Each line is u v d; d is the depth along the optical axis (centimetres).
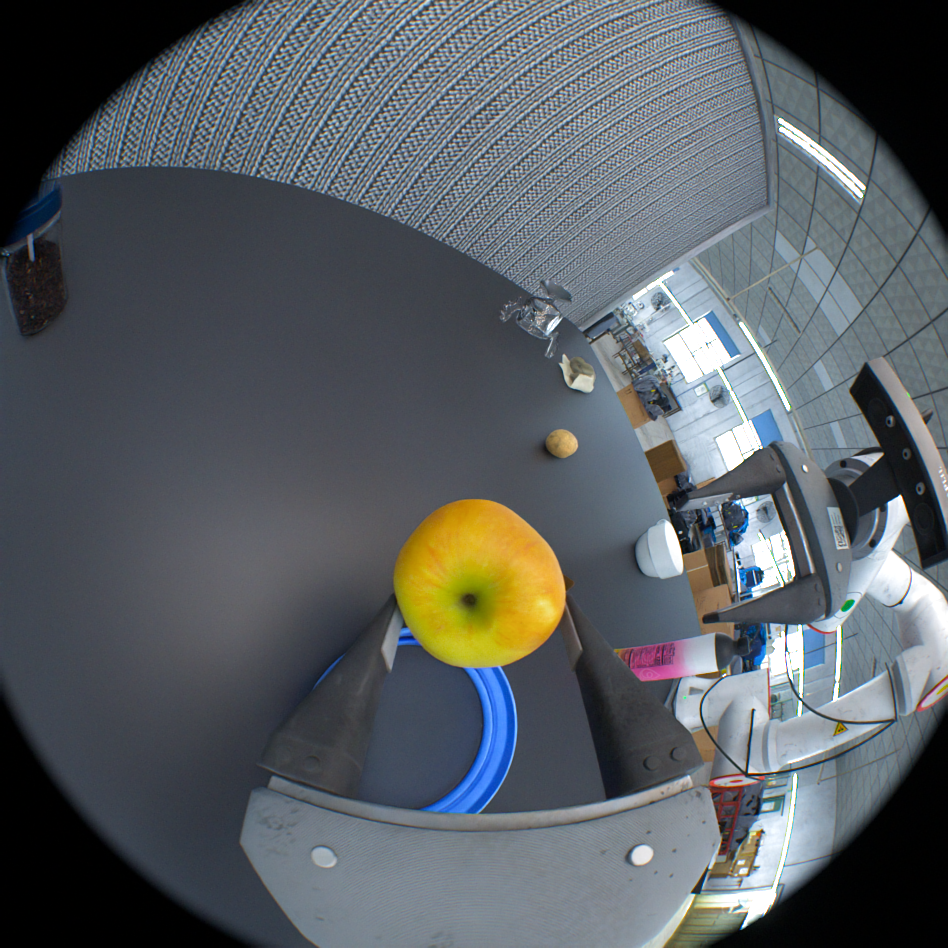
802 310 274.8
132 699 6.6
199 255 18.7
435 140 34.0
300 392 23.8
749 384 696.9
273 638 15.4
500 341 54.1
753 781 20.1
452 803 15.4
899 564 12.4
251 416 19.9
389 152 34.1
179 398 15.8
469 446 36.2
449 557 9.8
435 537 10.1
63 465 7.4
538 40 13.5
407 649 21.2
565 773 24.4
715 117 22.2
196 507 15.0
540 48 15.3
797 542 11.3
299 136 24.0
